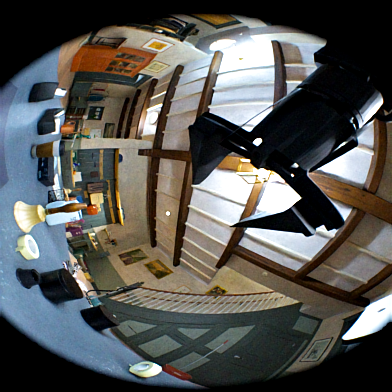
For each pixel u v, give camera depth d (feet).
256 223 0.337
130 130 13.983
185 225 10.335
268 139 0.226
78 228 8.324
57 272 0.401
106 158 8.534
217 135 0.343
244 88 4.398
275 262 5.991
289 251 5.278
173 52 3.246
